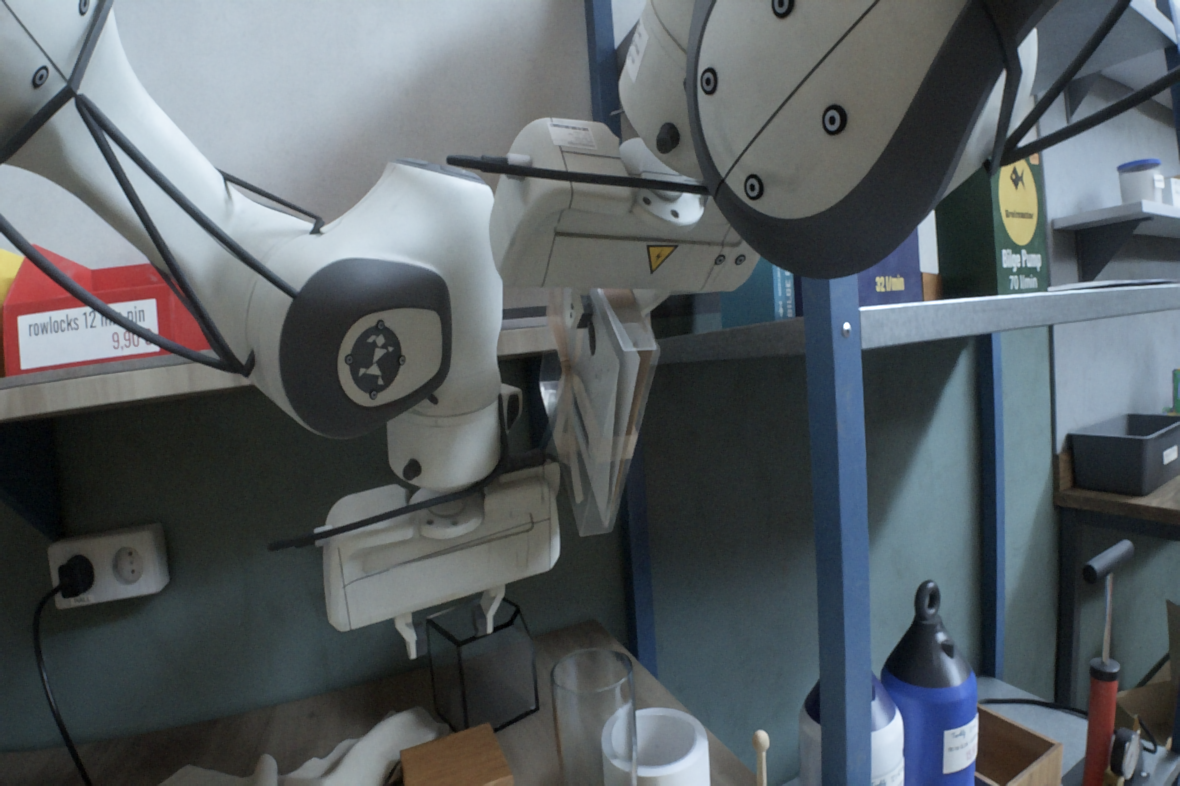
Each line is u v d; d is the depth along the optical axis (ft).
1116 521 4.352
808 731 2.167
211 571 2.488
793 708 3.709
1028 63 0.699
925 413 4.101
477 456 1.421
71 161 0.885
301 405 1.062
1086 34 2.768
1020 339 4.537
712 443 3.432
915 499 4.082
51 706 1.702
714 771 1.894
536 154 1.085
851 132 0.520
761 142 0.571
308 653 2.647
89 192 0.960
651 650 3.144
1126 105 0.644
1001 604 4.296
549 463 1.689
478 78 2.881
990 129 0.635
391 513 1.381
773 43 0.534
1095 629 5.180
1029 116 0.708
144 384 1.653
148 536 2.270
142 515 2.378
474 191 1.252
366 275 1.078
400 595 1.525
